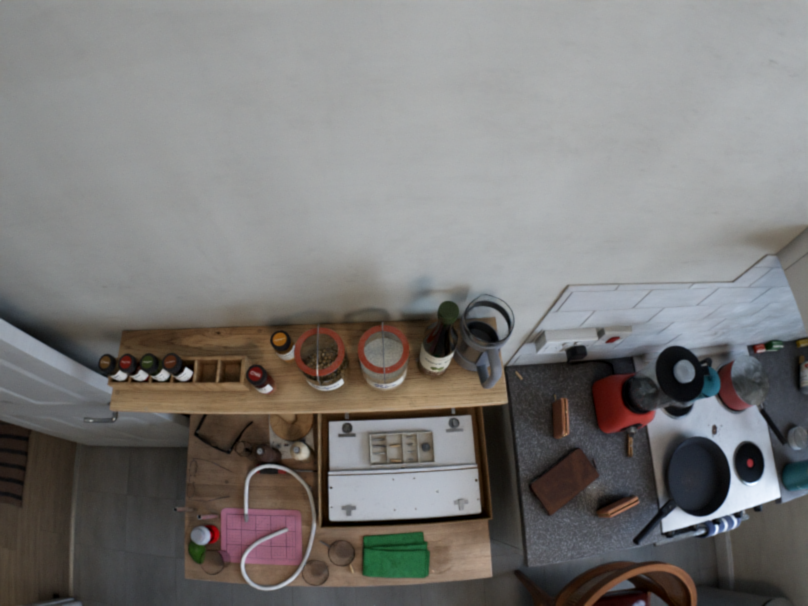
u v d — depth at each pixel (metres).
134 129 0.422
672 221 0.643
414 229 0.653
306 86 0.404
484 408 1.654
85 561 1.768
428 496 1.255
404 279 0.797
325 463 1.352
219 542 1.233
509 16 0.337
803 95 0.373
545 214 0.627
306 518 1.280
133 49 0.331
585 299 0.904
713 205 0.599
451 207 0.607
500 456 1.414
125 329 0.943
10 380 0.912
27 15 0.263
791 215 0.613
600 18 0.332
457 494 1.258
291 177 0.530
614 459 1.211
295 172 0.522
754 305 0.997
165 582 1.768
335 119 0.448
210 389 0.878
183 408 0.874
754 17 0.298
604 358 1.340
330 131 0.464
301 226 0.629
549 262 0.761
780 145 0.459
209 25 0.325
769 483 1.152
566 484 1.163
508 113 0.449
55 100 0.360
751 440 1.219
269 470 1.311
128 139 0.434
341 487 1.262
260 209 0.584
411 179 0.548
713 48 0.343
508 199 0.593
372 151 0.498
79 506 1.889
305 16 0.331
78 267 0.674
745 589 1.562
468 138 0.484
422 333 0.957
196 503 1.282
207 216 0.587
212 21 0.322
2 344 0.688
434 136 0.480
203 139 0.454
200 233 0.623
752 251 0.735
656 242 0.704
